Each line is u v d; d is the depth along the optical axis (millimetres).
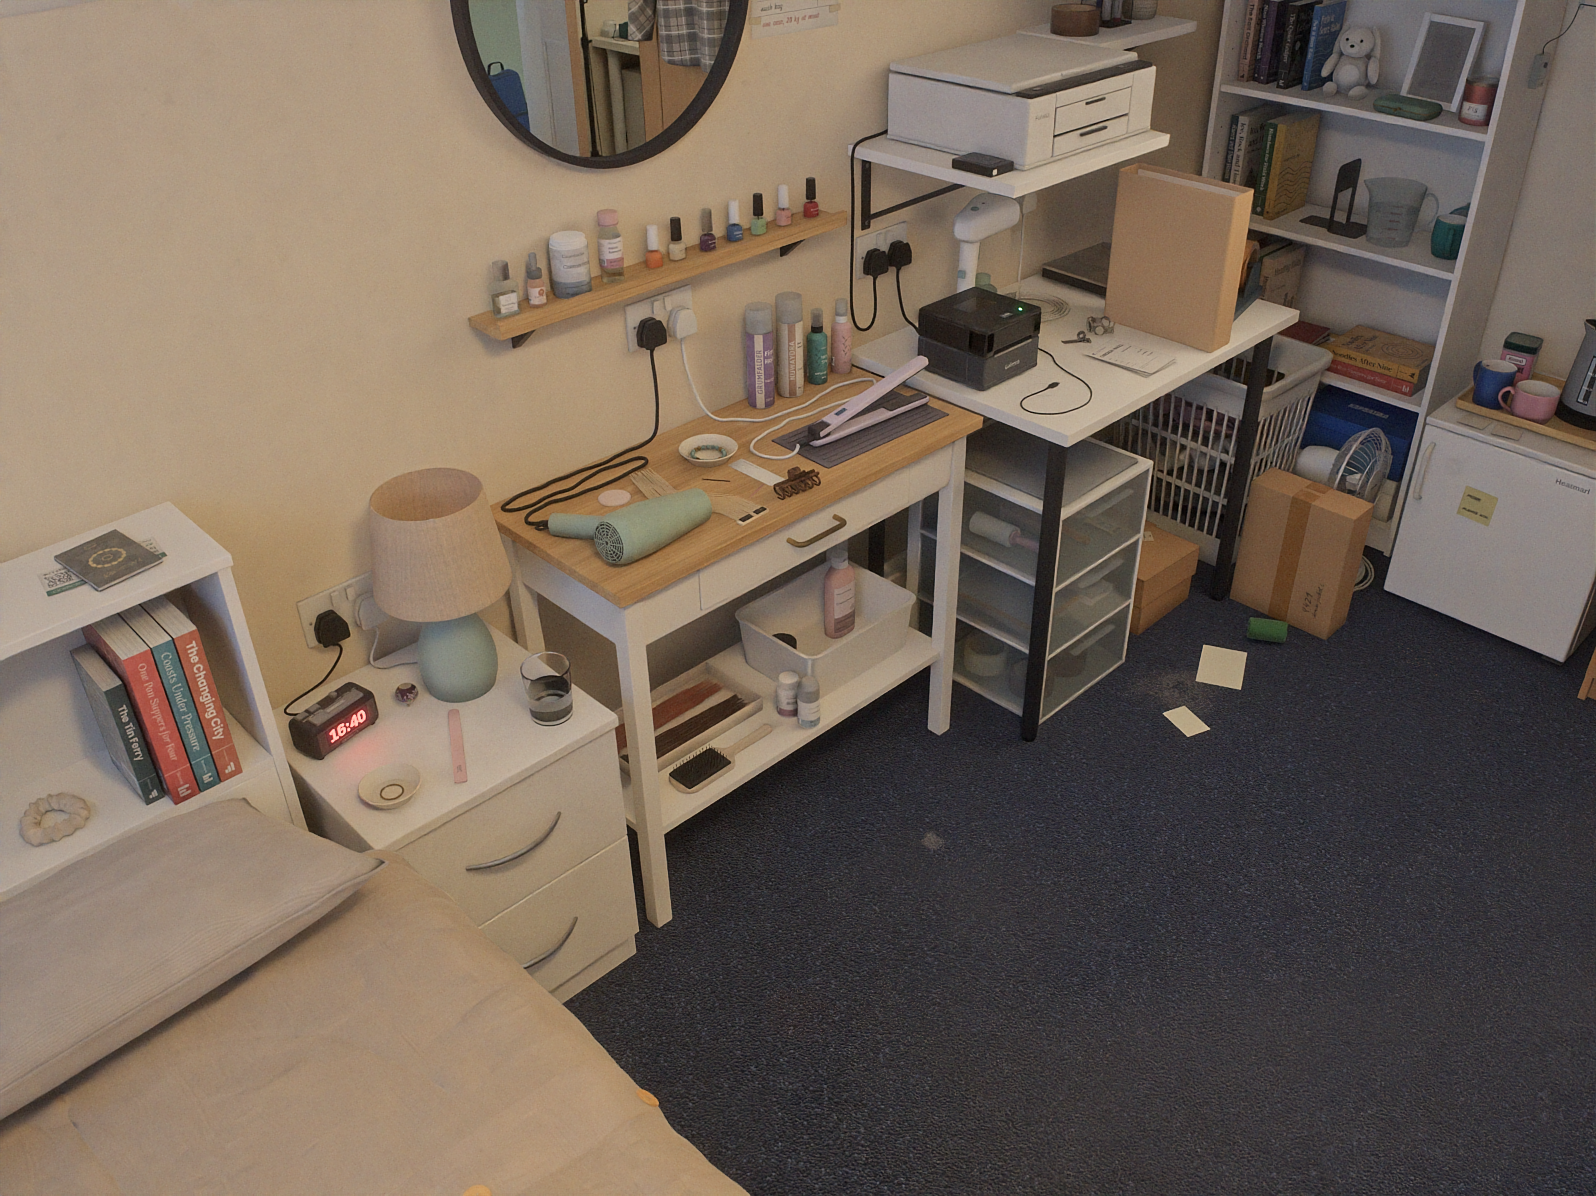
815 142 2455
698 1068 2163
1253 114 3314
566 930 2182
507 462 2247
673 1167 1346
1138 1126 2054
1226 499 3283
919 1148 2032
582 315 2237
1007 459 2792
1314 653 3085
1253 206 3392
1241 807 2656
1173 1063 2150
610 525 2012
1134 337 2755
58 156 1578
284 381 1905
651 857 2322
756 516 2173
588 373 2295
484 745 2002
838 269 2634
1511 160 2970
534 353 2198
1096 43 2603
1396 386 3277
